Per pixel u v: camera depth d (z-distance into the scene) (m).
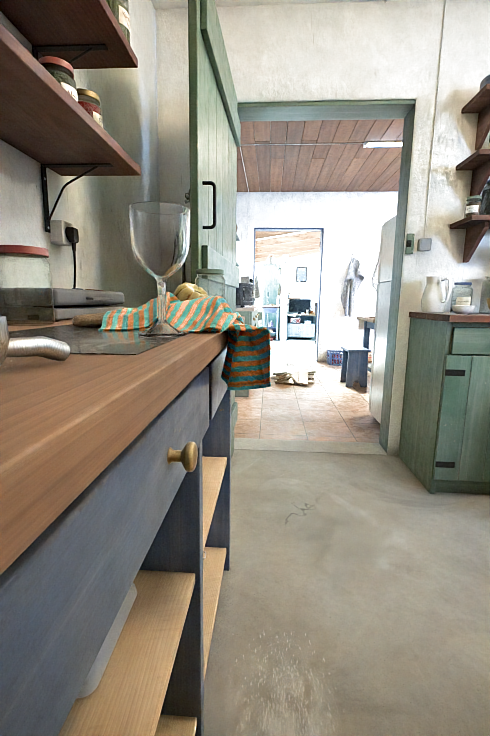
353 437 2.681
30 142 0.922
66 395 0.201
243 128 3.566
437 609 1.186
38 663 0.174
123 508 0.275
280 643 1.061
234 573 1.330
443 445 1.836
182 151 2.158
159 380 0.279
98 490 0.233
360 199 5.574
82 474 0.166
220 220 1.635
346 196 5.578
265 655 1.024
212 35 1.247
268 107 2.117
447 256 2.161
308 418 3.101
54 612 0.187
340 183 5.186
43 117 0.793
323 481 2.019
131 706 0.489
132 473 0.291
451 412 1.807
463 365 1.766
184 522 0.712
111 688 0.511
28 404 0.183
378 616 1.156
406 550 1.466
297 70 2.051
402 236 2.207
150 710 0.485
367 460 2.295
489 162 1.910
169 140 2.153
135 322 0.617
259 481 2.009
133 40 1.758
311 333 9.217
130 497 0.288
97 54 1.050
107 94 1.497
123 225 1.693
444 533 1.578
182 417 0.459
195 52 1.144
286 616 1.152
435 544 1.505
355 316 5.861
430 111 2.042
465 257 2.123
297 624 1.124
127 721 0.472
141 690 0.509
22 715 0.164
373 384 3.073
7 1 0.866
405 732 0.845
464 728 0.855
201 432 0.595
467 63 1.993
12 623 0.156
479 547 1.490
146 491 0.327
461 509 1.763
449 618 1.153
